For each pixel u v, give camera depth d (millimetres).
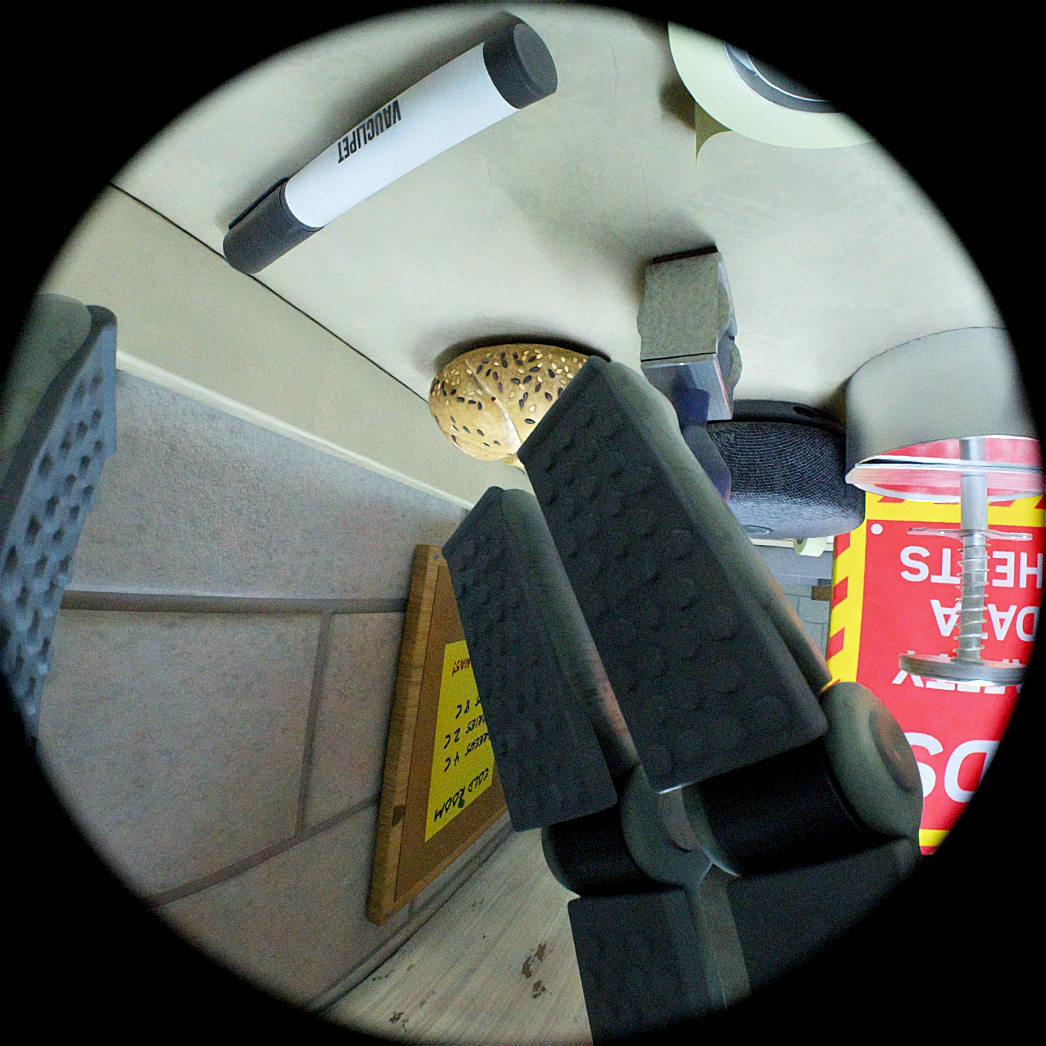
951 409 154
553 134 112
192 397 185
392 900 328
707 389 156
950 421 154
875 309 158
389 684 341
